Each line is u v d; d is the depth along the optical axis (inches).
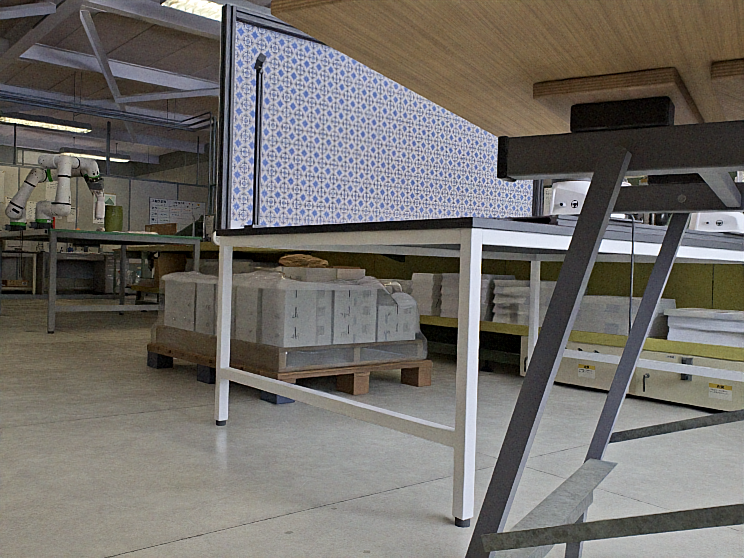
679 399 129.65
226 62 102.94
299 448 92.33
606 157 28.47
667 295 147.66
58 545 59.18
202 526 64.15
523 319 158.32
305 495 73.55
